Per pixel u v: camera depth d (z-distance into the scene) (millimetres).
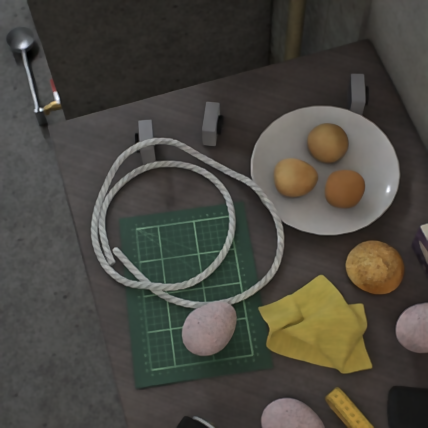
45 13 1526
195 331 967
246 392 991
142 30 1653
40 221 1947
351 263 1042
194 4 1635
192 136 1167
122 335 1028
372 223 1096
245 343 1018
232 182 1130
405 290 1050
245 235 1088
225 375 1002
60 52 1632
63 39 1602
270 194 1109
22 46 2195
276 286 1056
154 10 1613
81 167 1145
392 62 1188
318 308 1031
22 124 2079
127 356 1015
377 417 975
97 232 1092
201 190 1125
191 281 1048
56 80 1702
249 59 1852
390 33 1165
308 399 986
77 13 1553
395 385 992
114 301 1050
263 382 997
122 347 1021
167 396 991
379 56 1231
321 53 1233
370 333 1024
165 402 987
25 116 2090
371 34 1237
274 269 1058
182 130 1172
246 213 1107
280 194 1112
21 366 1780
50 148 2043
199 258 1073
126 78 1771
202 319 971
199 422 925
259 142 1136
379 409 979
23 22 2237
